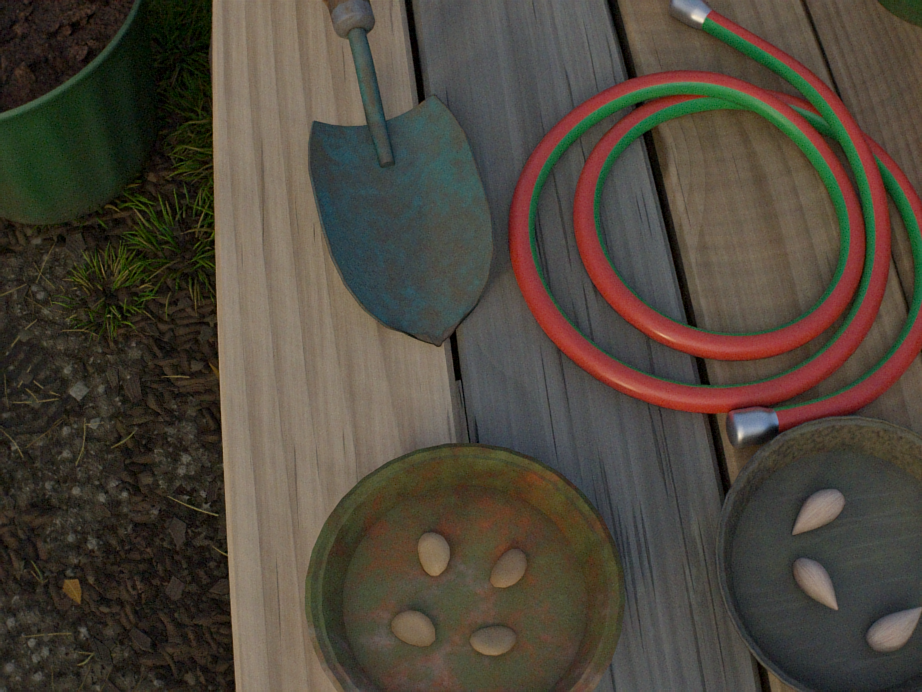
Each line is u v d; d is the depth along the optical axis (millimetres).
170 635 1293
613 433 542
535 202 585
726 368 556
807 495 524
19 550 1337
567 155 610
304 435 546
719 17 632
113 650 1284
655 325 552
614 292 560
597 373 544
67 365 1444
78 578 1322
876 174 580
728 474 537
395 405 552
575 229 580
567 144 601
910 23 653
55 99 1272
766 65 621
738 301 572
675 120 621
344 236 572
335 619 492
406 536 515
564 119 602
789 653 492
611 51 641
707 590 509
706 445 539
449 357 564
